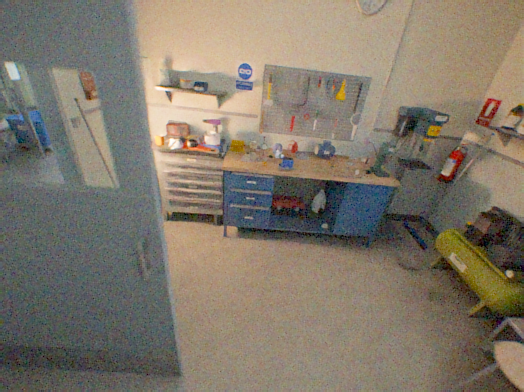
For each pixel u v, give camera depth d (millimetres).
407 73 2607
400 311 2223
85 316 1276
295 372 1692
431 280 2608
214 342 1805
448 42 2470
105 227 984
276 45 2459
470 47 2496
